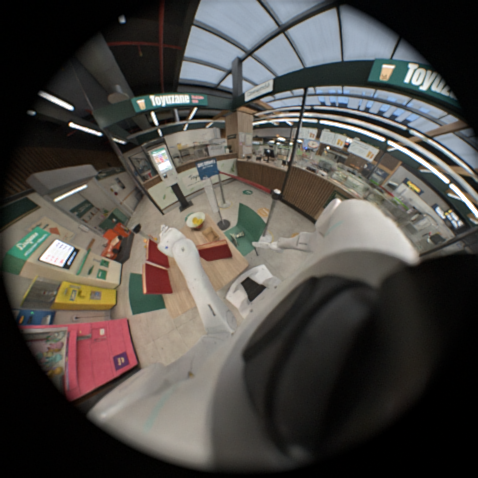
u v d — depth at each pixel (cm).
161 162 99.6
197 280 21.0
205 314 16.8
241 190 259.0
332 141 127.7
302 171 128.5
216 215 186.4
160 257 42.8
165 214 198.6
